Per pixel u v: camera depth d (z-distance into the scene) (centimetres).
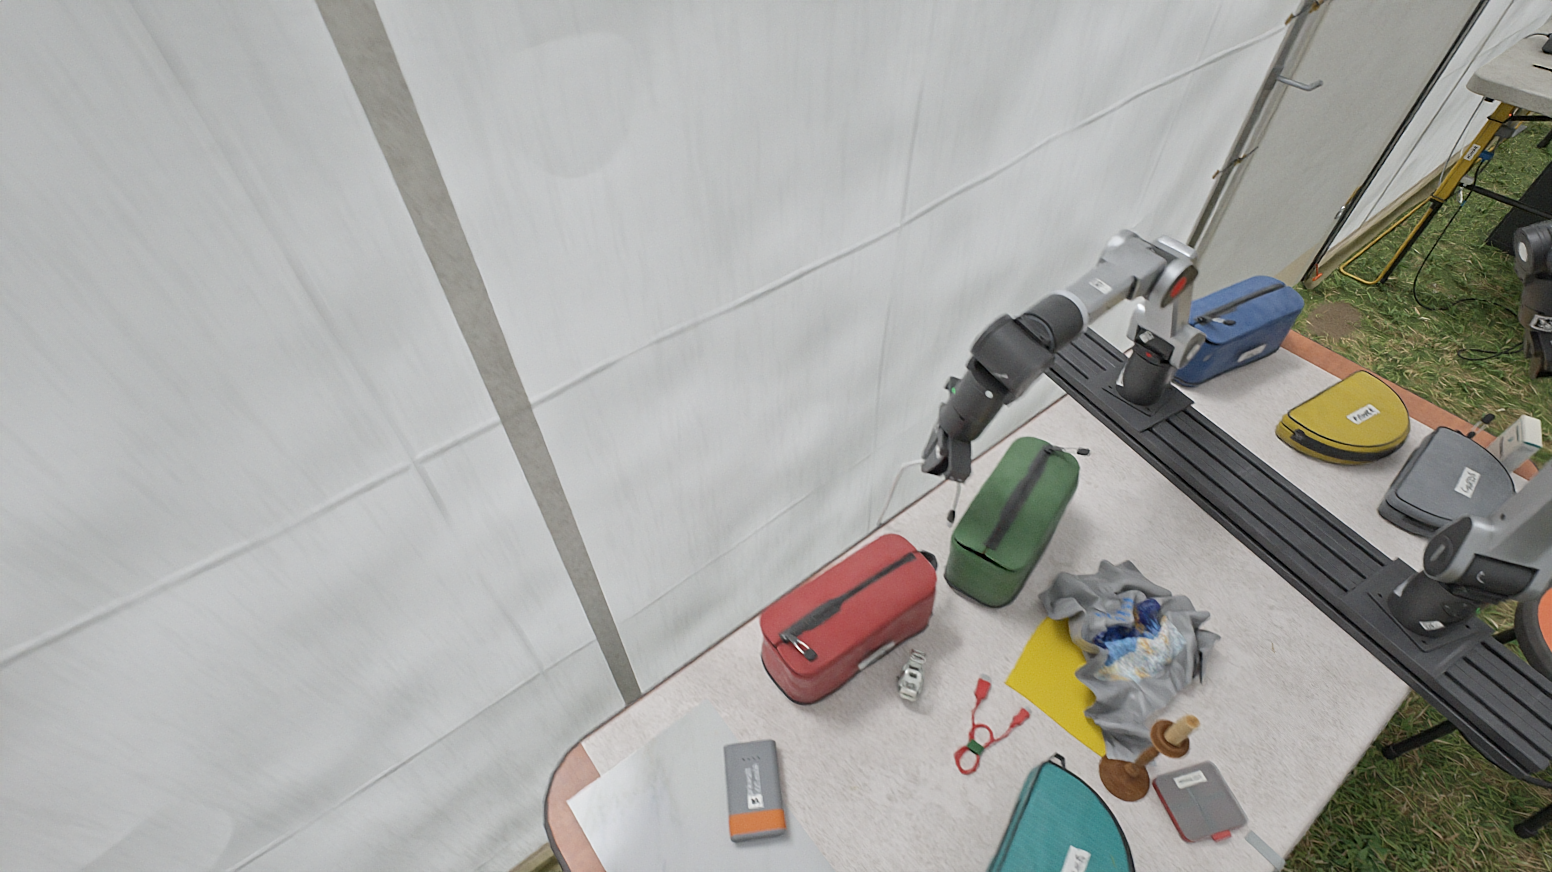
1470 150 223.1
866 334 103.9
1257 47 127.0
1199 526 112.0
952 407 86.8
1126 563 106.6
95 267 44.9
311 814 91.0
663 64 60.2
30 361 45.8
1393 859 148.0
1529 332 101.2
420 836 110.8
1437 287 263.4
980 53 83.9
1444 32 190.2
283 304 53.1
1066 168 111.6
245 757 78.1
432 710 93.6
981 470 119.6
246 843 86.6
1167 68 112.4
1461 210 294.1
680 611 119.5
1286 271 240.1
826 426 113.0
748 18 62.4
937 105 84.4
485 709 101.0
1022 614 103.1
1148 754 82.2
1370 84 178.2
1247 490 111.3
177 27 41.0
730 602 129.0
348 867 103.5
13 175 40.3
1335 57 152.9
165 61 41.5
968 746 91.0
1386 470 118.3
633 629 113.2
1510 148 323.4
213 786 77.7
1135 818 86.1
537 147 57.9
